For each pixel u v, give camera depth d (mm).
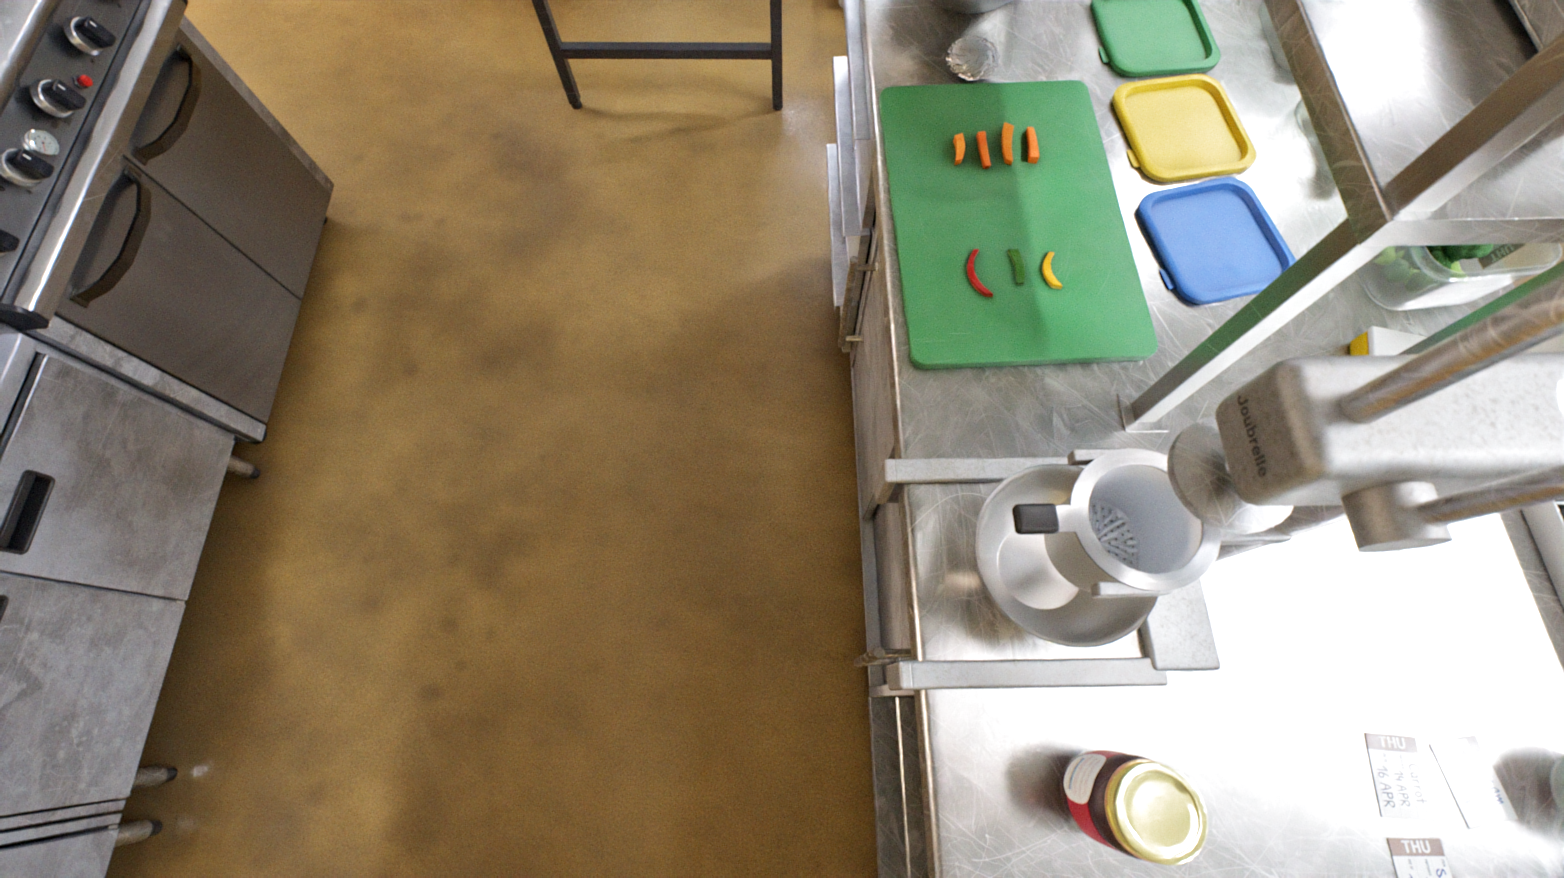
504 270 1953
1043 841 641
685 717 1516
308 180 1833
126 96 1298
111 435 1294
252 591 1627
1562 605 714
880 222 914
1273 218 898
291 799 1464
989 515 719
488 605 1610
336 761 1490
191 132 1470
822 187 2050
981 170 913
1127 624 643
